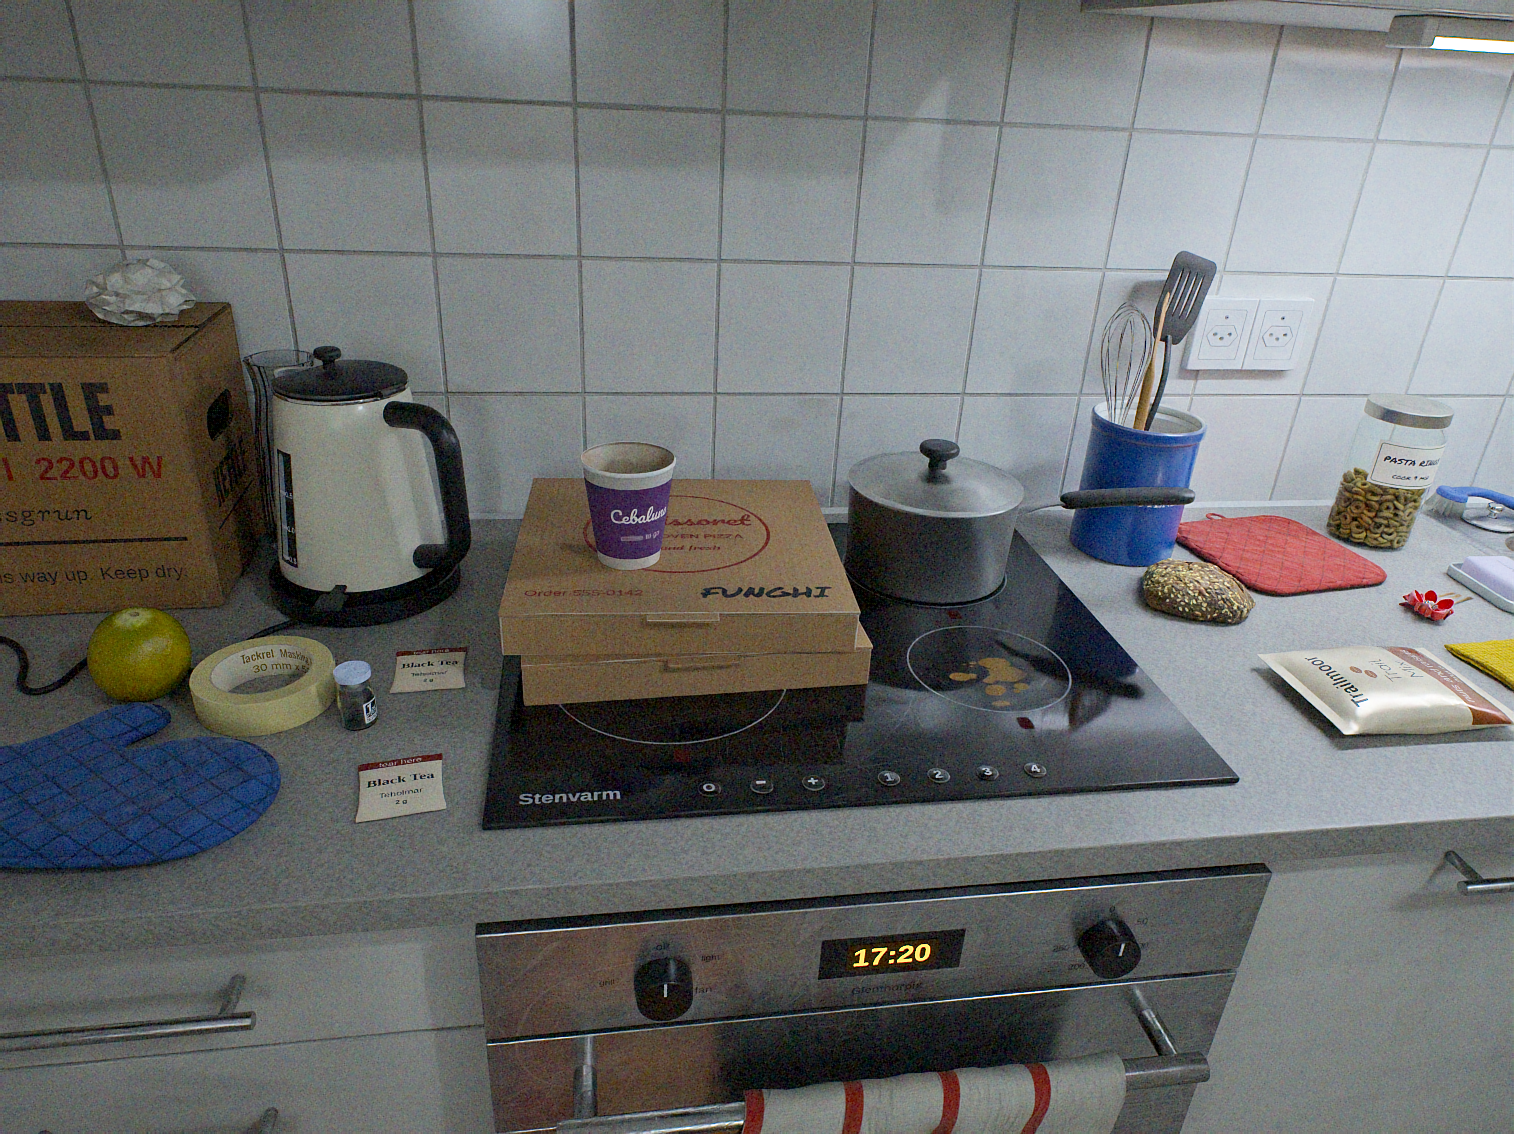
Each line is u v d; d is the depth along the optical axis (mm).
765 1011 770
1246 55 1107
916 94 1074
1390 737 892
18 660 894
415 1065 798
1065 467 1300
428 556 977
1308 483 1367
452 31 984
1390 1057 995
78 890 661
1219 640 1032
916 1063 824
